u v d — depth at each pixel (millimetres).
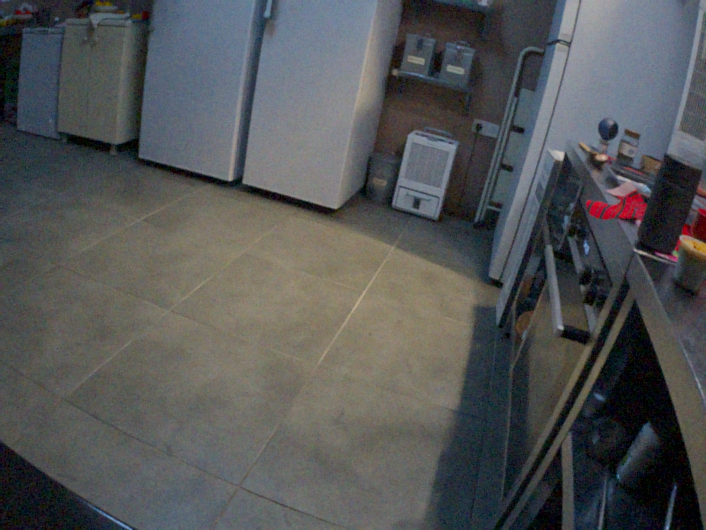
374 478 1386
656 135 2081
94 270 2034
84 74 3149
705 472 363
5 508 198
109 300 1874
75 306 1790
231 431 1440
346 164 2902
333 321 2061
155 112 3062
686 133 1560
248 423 1483
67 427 1289
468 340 2120
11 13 3875
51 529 199
